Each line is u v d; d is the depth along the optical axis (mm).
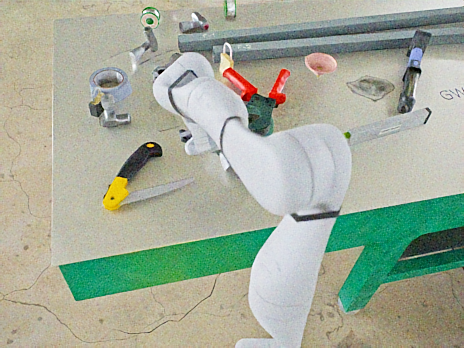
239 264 1176
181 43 1440
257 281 608
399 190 1146
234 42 1489
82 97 1308
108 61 1421
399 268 1613
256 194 510
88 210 1061
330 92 1378
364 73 1446
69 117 1254
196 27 1556
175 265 1100
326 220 544
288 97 1354
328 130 502
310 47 1467
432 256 1651
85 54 1438
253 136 506
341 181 494
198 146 874
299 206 484
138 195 1079
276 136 492
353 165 1192
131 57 1429
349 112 1324
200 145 873
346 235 1192
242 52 1429
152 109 1285
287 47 1449
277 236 600
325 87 1392
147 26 1402
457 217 1268
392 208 1136
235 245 1093
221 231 1042
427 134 1281
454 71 1477
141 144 1203
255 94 1318
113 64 1412
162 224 1046
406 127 1278
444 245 1661
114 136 1216
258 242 1108
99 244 1005
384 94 1385
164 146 1202
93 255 987
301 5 1691
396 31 1611
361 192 1136
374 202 1118
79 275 1030
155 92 728
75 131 1221
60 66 1393
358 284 1588
